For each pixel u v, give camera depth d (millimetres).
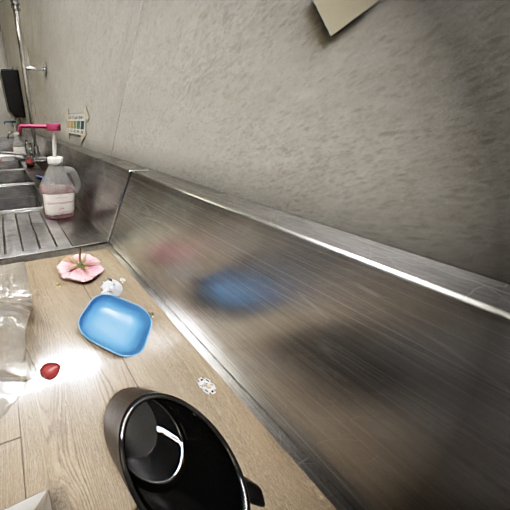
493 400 93
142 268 370
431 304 101
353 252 124
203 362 249
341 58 132
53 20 553
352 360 135
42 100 907
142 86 306
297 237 145
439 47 103
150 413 201
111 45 349
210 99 217
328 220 158
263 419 203
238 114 196
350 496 157
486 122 98
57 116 758
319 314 145
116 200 395
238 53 183
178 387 226
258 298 183
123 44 320
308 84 148
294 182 171
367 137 131
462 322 95
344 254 125
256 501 125
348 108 135
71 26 466
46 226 574
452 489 110
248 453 181
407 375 114
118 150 419
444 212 114
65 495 161
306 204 167
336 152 145
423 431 114
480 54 95
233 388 227
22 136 2119
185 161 269
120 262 426
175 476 165
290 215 172
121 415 156
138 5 272
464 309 94
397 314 112
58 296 341
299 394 172
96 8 360
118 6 308
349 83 132
